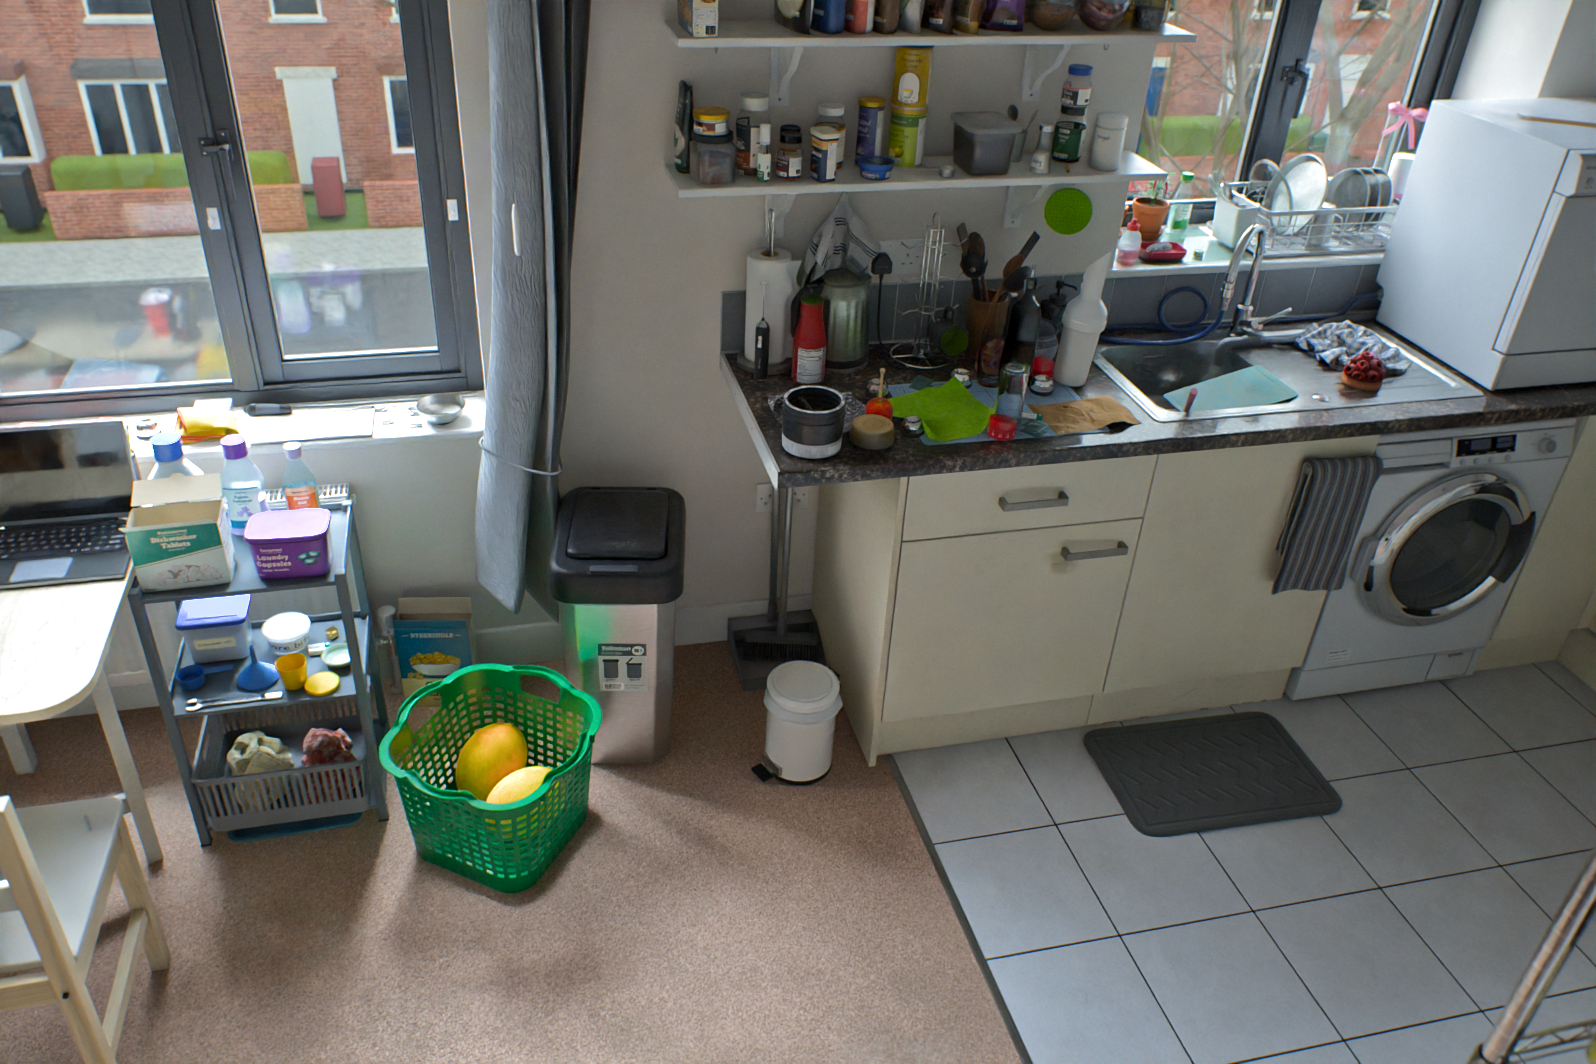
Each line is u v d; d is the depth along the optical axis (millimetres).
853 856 2879
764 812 2988
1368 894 2842
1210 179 3348
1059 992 2582
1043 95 2927
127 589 2433
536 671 2913
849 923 2714
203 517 2532
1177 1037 2503
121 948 2585
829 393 2661
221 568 2501
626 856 2853
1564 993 2631
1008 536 2840
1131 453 2770
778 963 2617
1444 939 2739
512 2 2430
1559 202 2804
